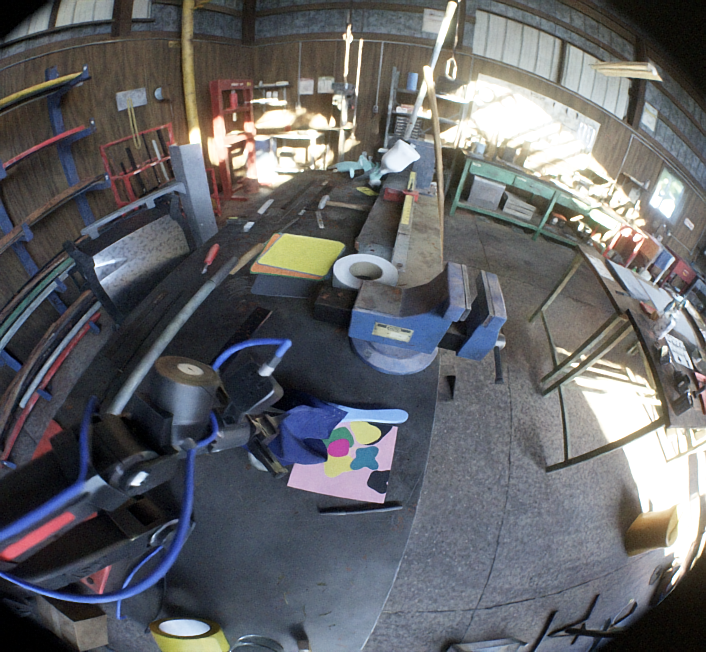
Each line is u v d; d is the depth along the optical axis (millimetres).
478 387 1446
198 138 2189
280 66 2364
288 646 150
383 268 668
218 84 1832
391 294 500
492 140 2559
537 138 2246
